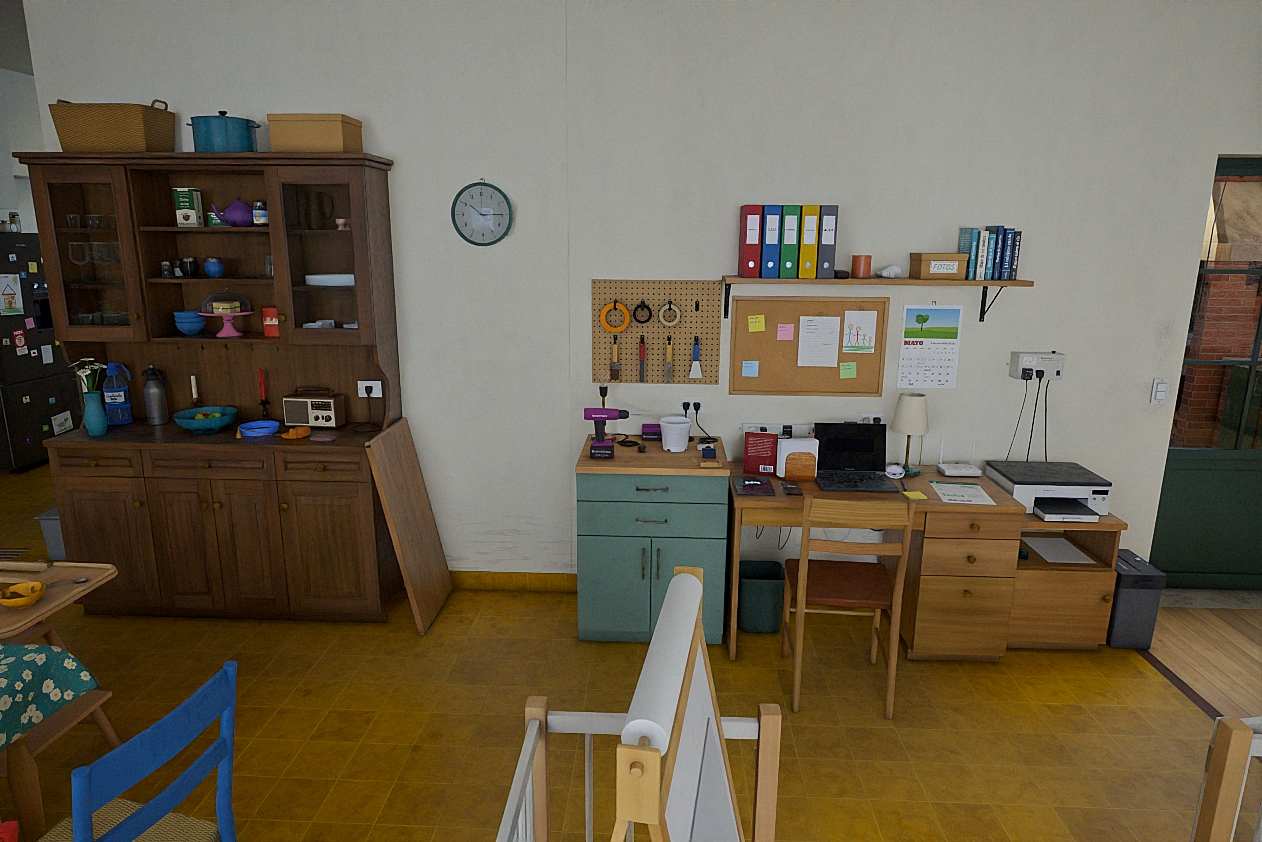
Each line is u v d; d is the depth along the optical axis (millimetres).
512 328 3819
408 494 3760
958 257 3454
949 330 3724
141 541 3664
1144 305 3660
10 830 1242
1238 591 4177
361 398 3919
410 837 2432
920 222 3620
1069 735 2956
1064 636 3502
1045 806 2585
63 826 1843
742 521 3309
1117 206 3565
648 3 3460
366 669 3368
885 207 3612
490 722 3009
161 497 3611
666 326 3762
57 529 4402
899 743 2902
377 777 2699
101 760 1418
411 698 3160
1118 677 3349
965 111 3503
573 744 2883
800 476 3537
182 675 3310
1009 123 3506
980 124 3512
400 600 4004
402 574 3579
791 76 3502
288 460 3540
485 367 3870
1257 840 1817
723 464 3401
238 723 2990
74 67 3632
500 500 4027
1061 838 2447
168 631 3674
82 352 3762
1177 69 3425
